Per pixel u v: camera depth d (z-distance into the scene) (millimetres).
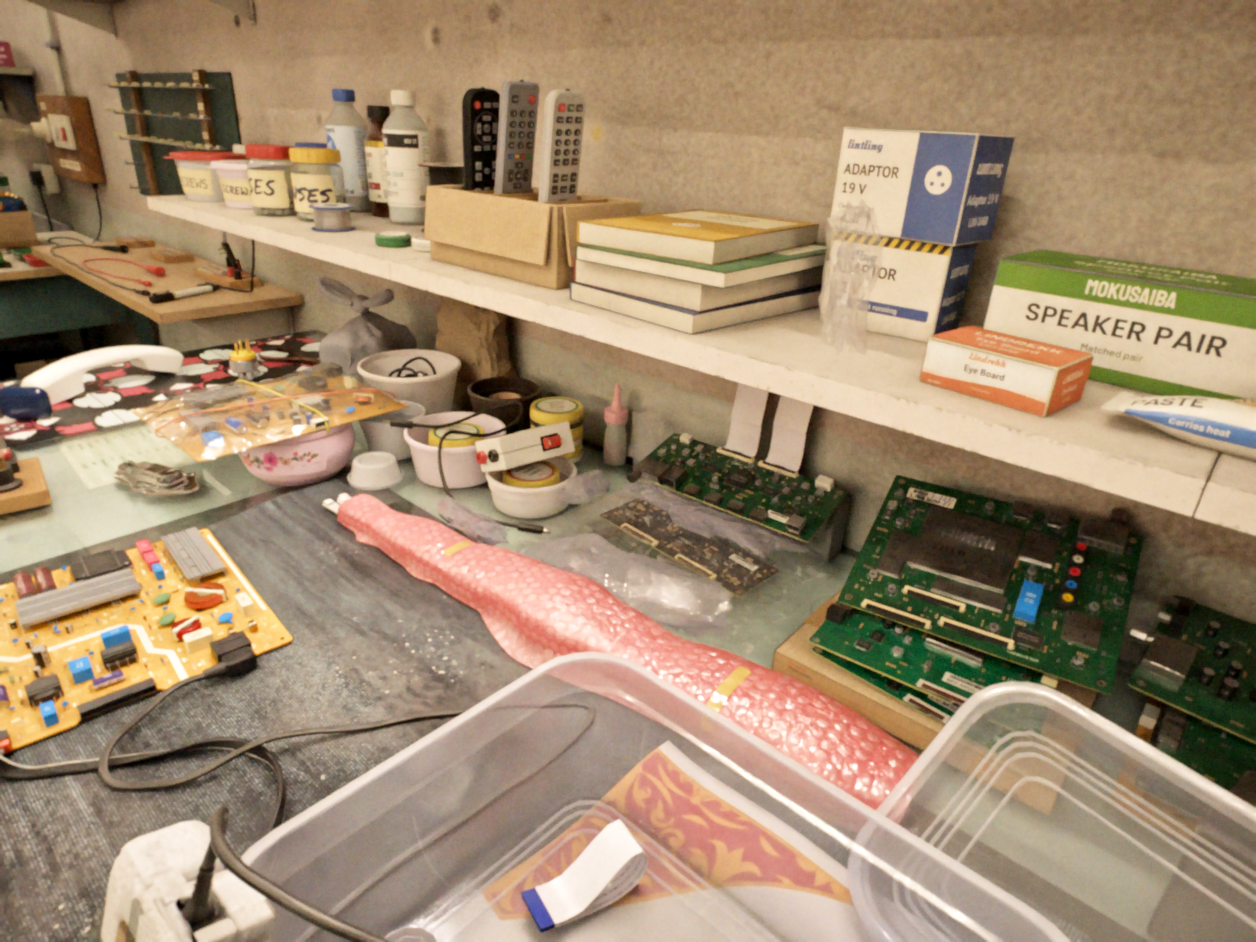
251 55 1366
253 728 526
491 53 957
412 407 986
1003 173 559
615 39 824
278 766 483
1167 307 471
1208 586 592
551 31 881
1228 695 518
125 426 1031
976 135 512
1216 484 361
